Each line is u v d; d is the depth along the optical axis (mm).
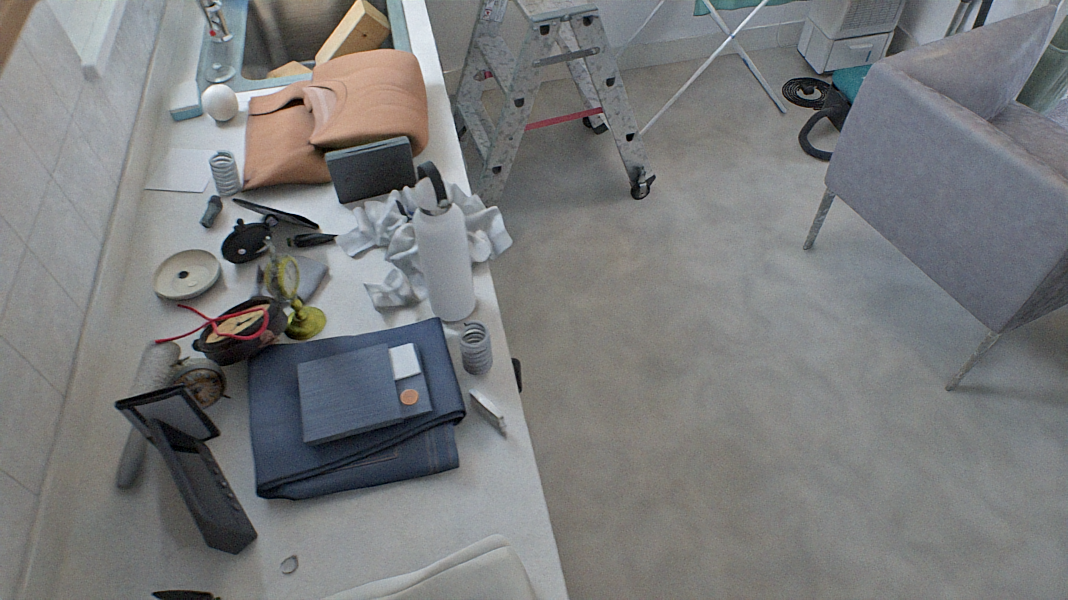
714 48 3196
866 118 1947
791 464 1916
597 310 2283
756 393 2064
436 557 857
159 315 1119
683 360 2147
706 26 3113
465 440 959
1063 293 1754
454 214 955
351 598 785
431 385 969
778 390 2068
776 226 2507
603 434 1992
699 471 1910
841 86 2725
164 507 910
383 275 1161
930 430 1969
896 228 1984
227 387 1027
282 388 974
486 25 2354
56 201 1020
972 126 1683
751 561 1751
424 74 1542
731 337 2197
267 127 1412
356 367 970
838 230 2485
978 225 1732
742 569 1739
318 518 894
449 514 892
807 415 2011
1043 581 1700
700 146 2810
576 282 2364
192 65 1594
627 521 1826
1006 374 2080
